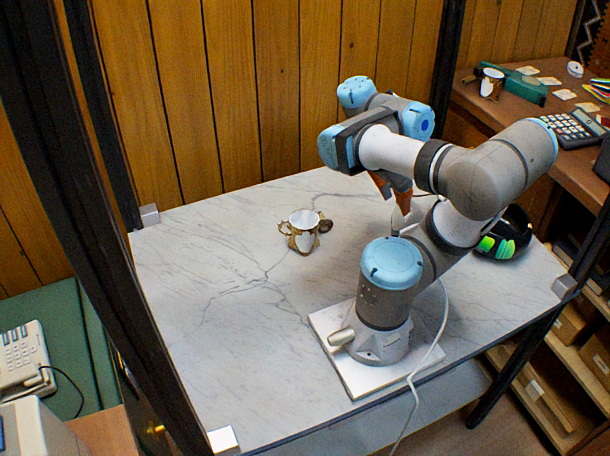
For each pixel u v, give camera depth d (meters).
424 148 0.528
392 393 0.742
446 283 0.901
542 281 0.898
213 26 0.933
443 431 1.413
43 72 0.214
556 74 1.351
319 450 1.165
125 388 0.992
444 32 1.022
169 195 1.174
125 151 1.072
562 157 0.993
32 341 0.916
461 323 0.831
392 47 1.170
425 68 1.266
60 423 0.563
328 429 1.209
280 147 1.234
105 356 0.944
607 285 1.010
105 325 0.359
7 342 0.903
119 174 0.911
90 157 0.268
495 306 0.857
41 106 0.234
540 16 1.319
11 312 1.010
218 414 0.709
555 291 0.869
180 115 1.041
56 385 0.863
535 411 1.328
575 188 0.933
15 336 0.917
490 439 1.377
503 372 1.159
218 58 0.989
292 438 0.697
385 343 0.723
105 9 0.801
